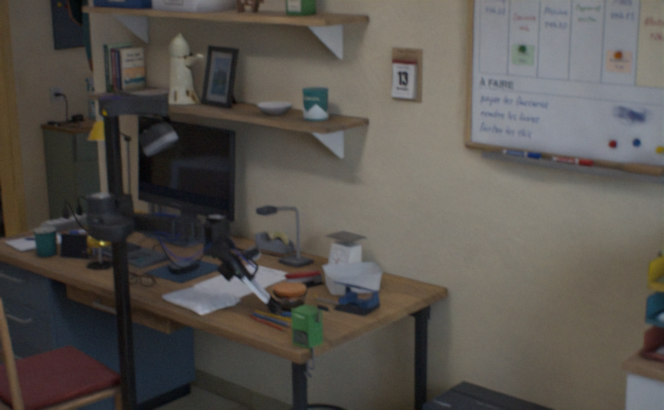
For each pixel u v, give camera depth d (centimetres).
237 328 307.8
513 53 309.0
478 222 330.8
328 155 368.2
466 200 332.2
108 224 303.2
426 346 344.7
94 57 447.9
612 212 298.9
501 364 335.6
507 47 310.0
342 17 334.9
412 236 349.9
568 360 318.4
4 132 612.7
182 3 371.6
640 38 282.0
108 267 365.5
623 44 285.6
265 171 391.2
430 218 343.3
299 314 291.1
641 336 300.4
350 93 355.9
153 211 420.3
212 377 435.0
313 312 290.4
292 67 371.6
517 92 310.7
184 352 429.2
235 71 375.2
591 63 293.0
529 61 305.9
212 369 435.6
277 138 383.6
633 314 300.7
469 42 317.9
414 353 345.5
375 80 347.5
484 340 338.2
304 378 298.3
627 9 282.8
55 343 379.1
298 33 366.5
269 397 413.9
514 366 332.3
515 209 320.6
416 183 344.4
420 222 346.4
